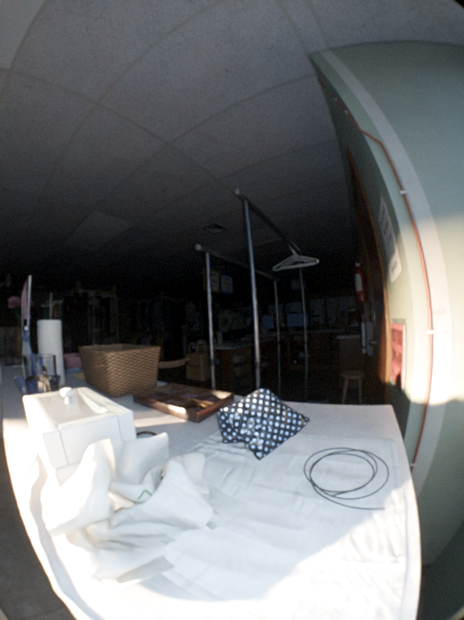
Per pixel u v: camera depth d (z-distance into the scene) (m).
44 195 1.505
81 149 1.115
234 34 0.444
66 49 0.342
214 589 0.085
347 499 0.175
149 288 6.872
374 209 0.740
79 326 3.830
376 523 0.119
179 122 1.059
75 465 0.217
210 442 0.388
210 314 1.137
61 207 1.790
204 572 0.106
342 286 7.852
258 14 0.314
